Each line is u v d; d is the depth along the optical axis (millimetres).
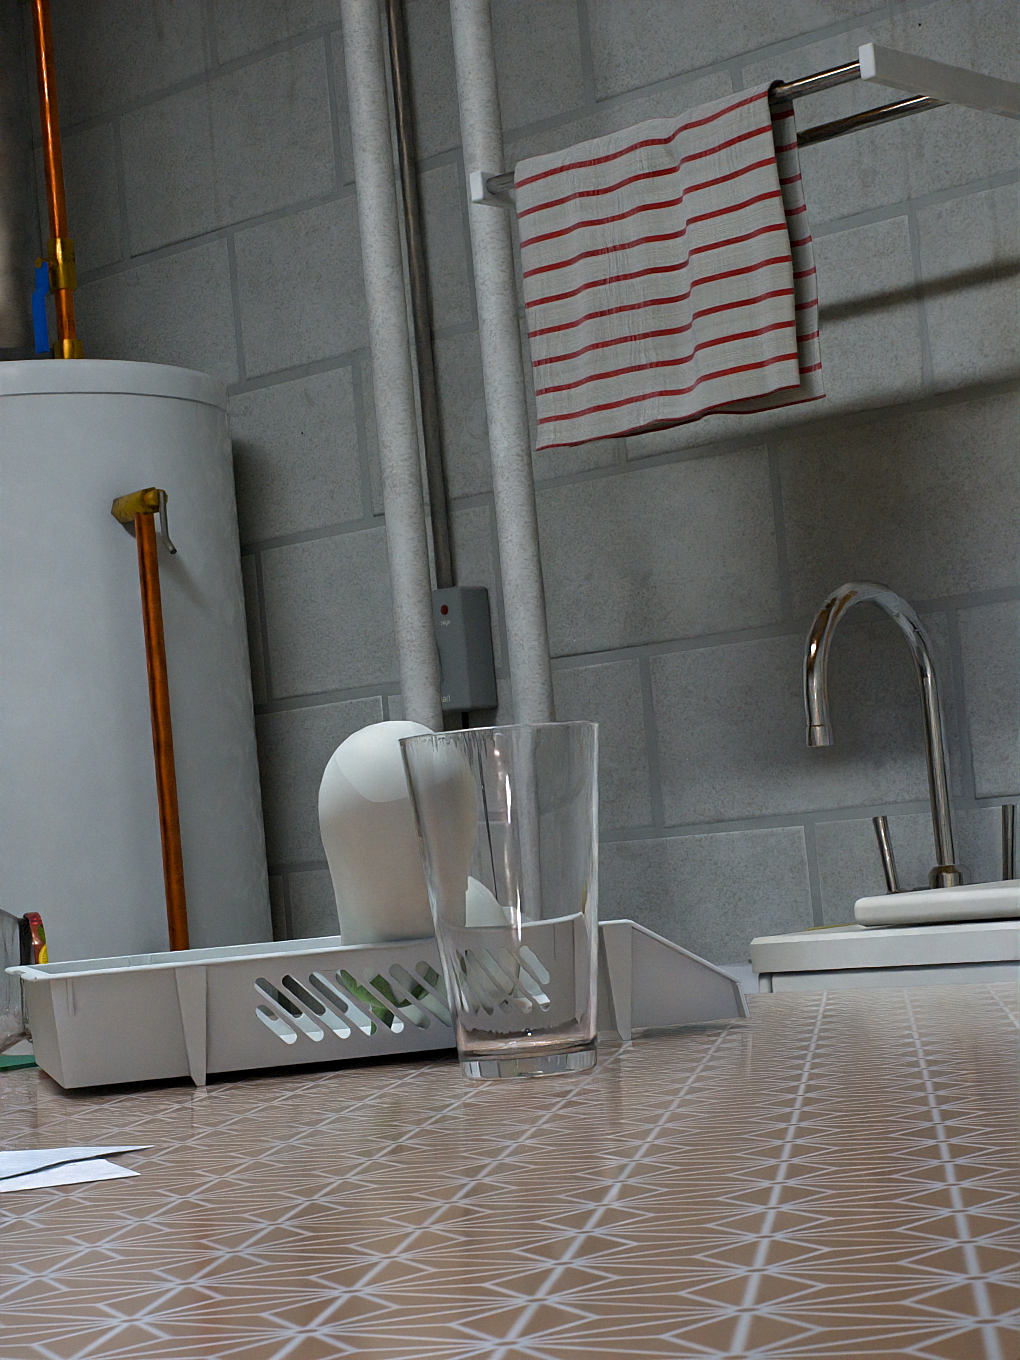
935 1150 780
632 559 2988
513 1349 522
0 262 3221
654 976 1367
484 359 2820
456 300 3163
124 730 3009
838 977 1871
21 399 3003
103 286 3591
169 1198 835
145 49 3529
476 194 2645
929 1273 567
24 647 2982
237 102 3410
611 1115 972
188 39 3473
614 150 2528
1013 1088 939
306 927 3344
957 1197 678
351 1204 777
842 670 2803
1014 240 2658
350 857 1306
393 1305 588
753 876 2882
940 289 2716
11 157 3239
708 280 2443
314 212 3321
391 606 3241
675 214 2495
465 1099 1095
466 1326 553
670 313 2492
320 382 3318
